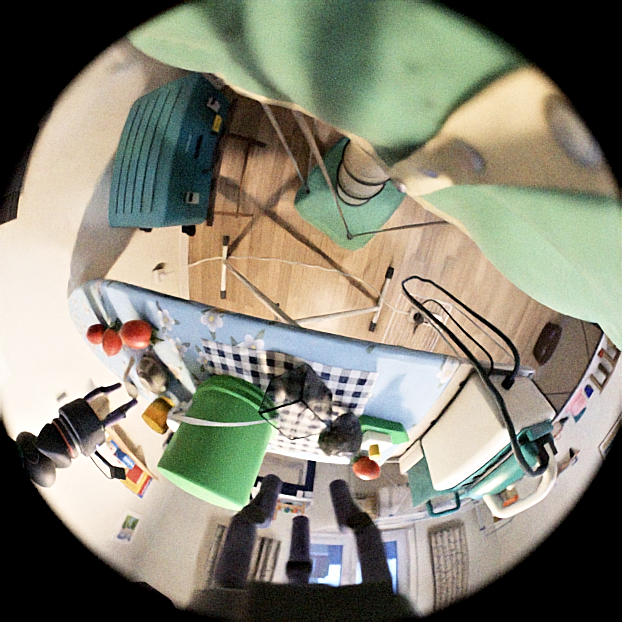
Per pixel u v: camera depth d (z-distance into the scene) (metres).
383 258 1.087
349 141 0.389
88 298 0.326
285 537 0.956
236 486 0.186
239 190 0.926
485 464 0.200
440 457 0.291
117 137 0.345
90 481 0.270
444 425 0.326
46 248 0.226
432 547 0.657
